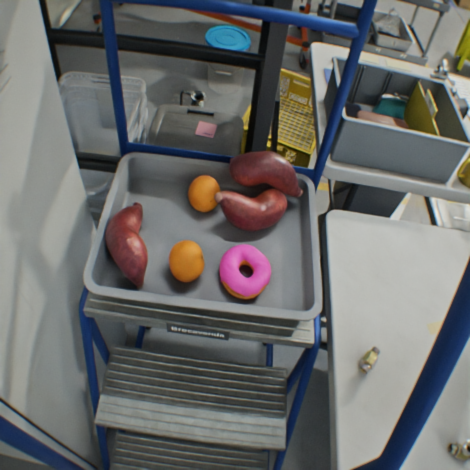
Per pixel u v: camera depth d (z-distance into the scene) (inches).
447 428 25.48
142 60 96.94
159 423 32.63
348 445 24.37
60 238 29.01
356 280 31.66
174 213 32.63
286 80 90.30
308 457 50.21
